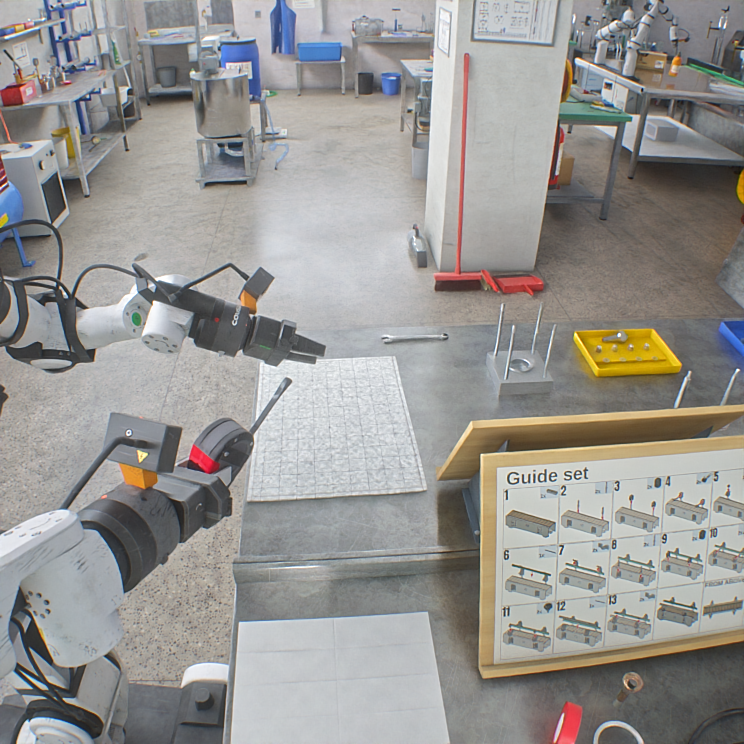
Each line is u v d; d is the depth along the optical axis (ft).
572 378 4.695
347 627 3.001
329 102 24.843
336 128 21.255
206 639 5.798
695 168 18.488
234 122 15.427
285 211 14.751
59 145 15.608
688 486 2.722
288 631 2.979
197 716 4.519
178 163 18.139
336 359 4.878
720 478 2.729
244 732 2.554
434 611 3.075
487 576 2.704
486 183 11.029
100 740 3.369
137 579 1.731
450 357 4.923
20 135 15.810
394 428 4.214
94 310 3.358
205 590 6.264
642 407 4.403
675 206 15.516
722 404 4.139
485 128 10.413
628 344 5.070
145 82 24.704
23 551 1.399
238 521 7.038
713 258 12.925
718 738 2.457
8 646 1.305
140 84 26.453
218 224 14.140
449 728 2.574
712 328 5.314
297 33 25.741
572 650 2.774
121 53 24.542
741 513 2.757
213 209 14.928
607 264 12.523
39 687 2.798
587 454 2.673
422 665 2.829
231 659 2.848
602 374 4.689
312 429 4.205
